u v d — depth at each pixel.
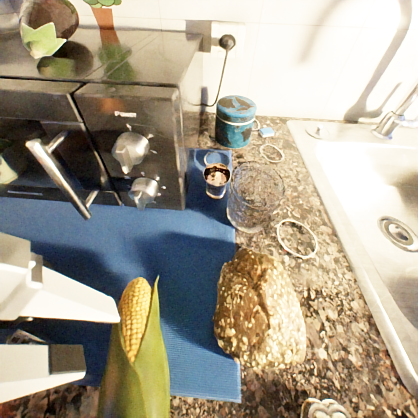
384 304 0.256
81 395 0.195
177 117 0.227
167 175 0.276
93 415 0.186
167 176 0.278
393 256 0.447
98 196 0.324
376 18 0.447
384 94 0.561
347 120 0.621
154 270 0.280
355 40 0.478
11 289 0.124
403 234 0.485
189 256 0.295
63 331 0.228
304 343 0.214
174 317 0.240
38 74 0.235
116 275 0.274
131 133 0.226
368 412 0.192
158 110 0.207
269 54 0.513
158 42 0.380
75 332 0.227
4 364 0.138
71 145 0.250
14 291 0.132
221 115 0.453
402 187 0.602
